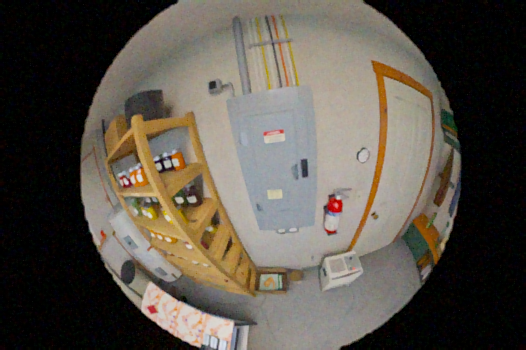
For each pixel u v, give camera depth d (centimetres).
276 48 43.1
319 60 44.0
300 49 42.4
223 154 68.2
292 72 48.4
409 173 63.2
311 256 107.3
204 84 52.0
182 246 68.1
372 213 80.4
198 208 69.3
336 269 75.0
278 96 45.2
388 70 35.9
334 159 65.1
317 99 53.0
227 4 17.5
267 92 44.7
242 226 92.2
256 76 48.3
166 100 54.9
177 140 66.0
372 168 65.0
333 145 61.9
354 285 81.4
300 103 45.1
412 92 37.0
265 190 62.7
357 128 56.5
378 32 21.6
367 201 75.2
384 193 73.5
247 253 108.3
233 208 84.6
